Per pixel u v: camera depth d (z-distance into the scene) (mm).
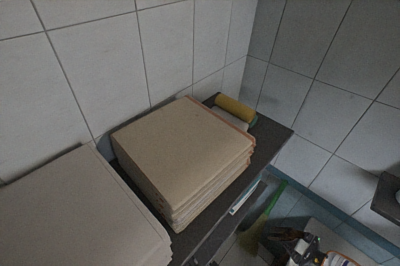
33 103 427
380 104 720
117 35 488
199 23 667
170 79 694
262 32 899
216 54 819
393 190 743
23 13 352
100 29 453
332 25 712
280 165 1186
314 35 763
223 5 710
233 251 1733
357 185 914
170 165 496
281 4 794
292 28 805
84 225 378
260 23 886
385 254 979
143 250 348
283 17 810
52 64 418
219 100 770
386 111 717
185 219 471
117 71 533
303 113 936
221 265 1659
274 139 737
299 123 974
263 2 838
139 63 572
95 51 468
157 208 519
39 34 381
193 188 451
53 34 395
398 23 604
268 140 734
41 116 450
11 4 337
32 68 397
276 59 910
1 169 444
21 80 394
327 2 693
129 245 354
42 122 458
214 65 845
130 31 507
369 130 780
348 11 666
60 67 432
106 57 494
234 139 561
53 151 510
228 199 568
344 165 913
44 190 430
